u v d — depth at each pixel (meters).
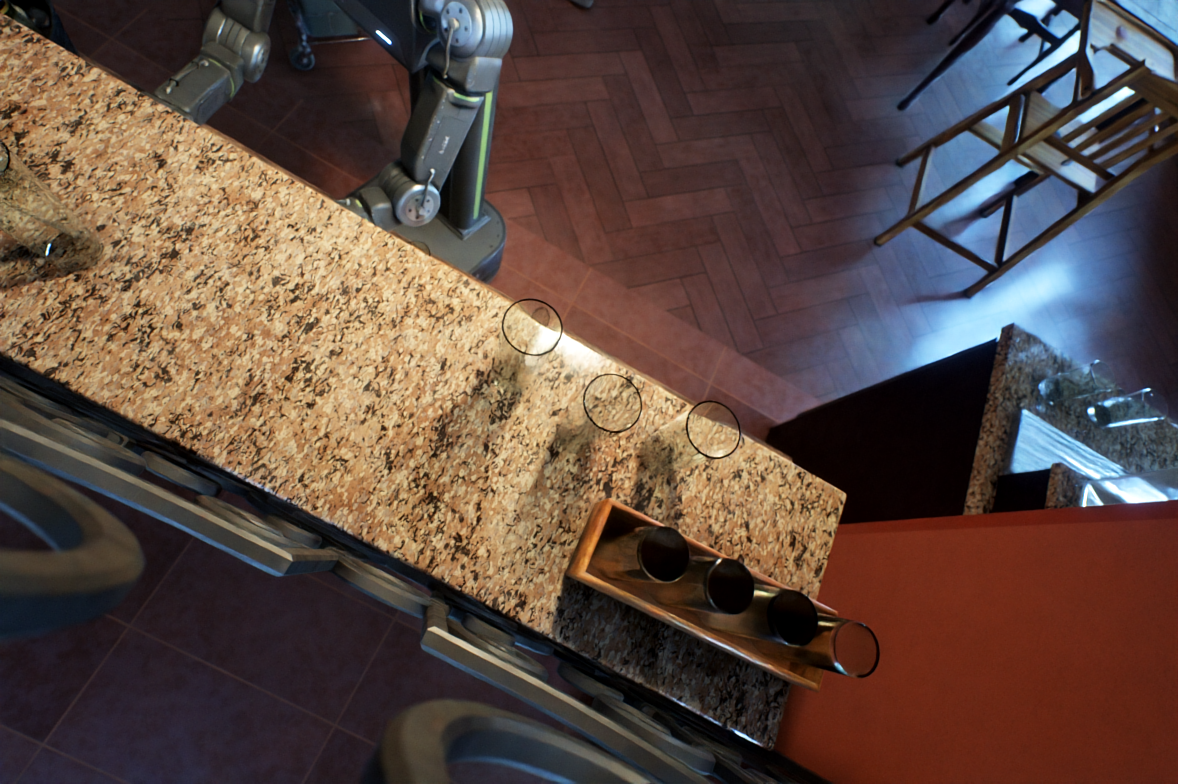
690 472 0.706
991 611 0.734
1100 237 2.822
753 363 2.113
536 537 0.638
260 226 0.658
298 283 0.651
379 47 2.093
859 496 1.381
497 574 0.617
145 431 0.911
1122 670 0.573
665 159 2.279
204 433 0.584
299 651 1.510
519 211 2.047
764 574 0.692
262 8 0.950
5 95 0.629
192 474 0.564
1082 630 0.625
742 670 0.653
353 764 1.470
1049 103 2.069
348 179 1.918
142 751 1.374
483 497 0.636
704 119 2.390
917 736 0.739
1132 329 2.690
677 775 0.315
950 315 2.426
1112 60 3.301
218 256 0.637
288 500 0.587
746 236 2.272
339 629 1.546
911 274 2.437
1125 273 2.793
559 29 2.331
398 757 0.122
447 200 1.582
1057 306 2.607
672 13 2.518
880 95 2.710
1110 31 1.911
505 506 0.639
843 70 2.695
